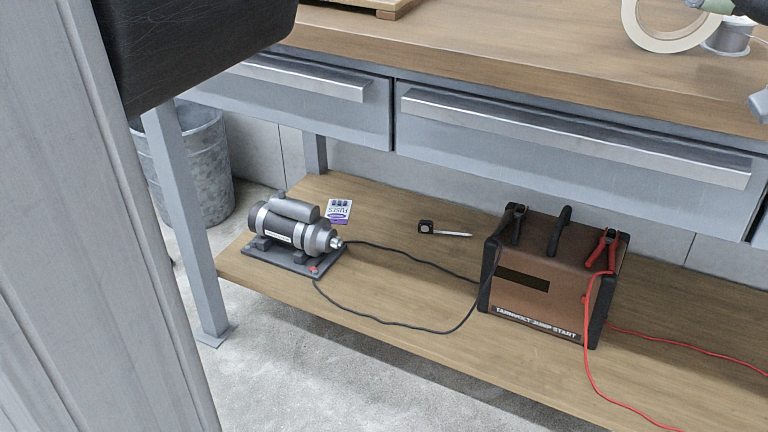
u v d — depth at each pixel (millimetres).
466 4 884
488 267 1261
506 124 786
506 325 1319
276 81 929
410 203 1679
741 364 1229
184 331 315
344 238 1562
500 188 1640
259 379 1457
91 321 259
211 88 1053
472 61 745
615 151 737
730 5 569
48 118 213
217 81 1037
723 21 708
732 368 1221
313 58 919
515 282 1252
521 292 1261
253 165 2061
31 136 210
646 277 1434
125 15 267
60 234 232
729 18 713
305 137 1733
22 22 196
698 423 1123
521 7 871
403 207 1665
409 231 1581
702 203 758
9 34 193
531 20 828
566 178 828
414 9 869
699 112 655
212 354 1520
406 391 1425
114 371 280
